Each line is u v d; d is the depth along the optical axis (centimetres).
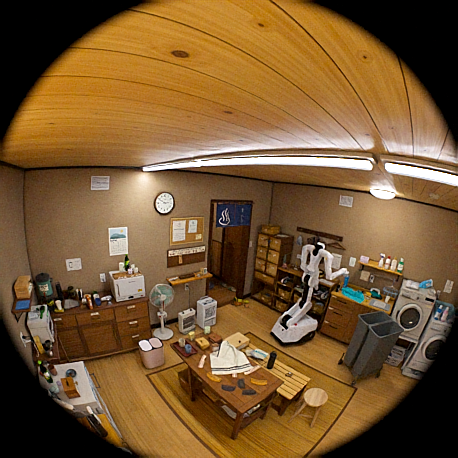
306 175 214.1
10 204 113.4
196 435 136.3
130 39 18.2
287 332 291.2
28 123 38.9
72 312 185.5
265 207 435.4
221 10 14.2
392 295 263.7
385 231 274.7
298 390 164.0
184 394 192.9
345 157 79.6
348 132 53.4
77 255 220.3
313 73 26.5
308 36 17.1
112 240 250.4
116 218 249.3
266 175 290.6
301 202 391.3
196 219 331.2
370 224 294.2
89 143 88.6
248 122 61.5
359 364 196.7
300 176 237.0
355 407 155.4
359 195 304.8
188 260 335.0
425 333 173.3
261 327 346.8
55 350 118.5
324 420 148.3
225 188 357.8
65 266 210.2
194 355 179.2
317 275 295.2
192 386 178.2
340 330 290.0
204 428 147.0
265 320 369.0
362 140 56.4
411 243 240.2
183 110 52.7
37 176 167.2
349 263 325.7
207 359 175.7
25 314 118.7
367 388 181.0
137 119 58.9
